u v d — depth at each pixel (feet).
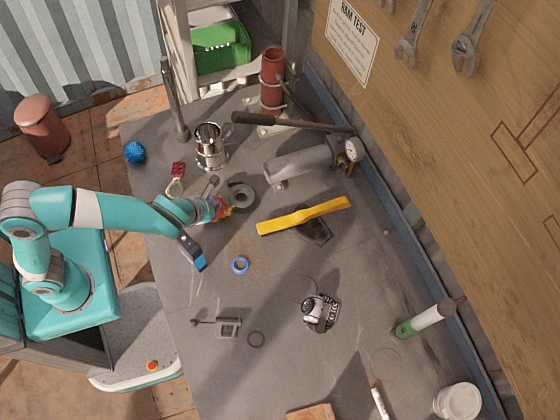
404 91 2.685
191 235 3.508
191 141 3.995
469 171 2.296
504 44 1.674
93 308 3.085
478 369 2.841
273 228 3.420
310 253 3.473
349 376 2.980
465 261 2.613
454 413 2.575
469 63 1.810
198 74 4.593
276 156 3.944
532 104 1.646
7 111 6.970
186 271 3.347
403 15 2.356
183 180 3.773
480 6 1.595
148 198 3.666
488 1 1.534
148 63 7.736
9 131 7.390
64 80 7.106
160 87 8.290
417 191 2.969
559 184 1.630
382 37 2.687
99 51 6.924
